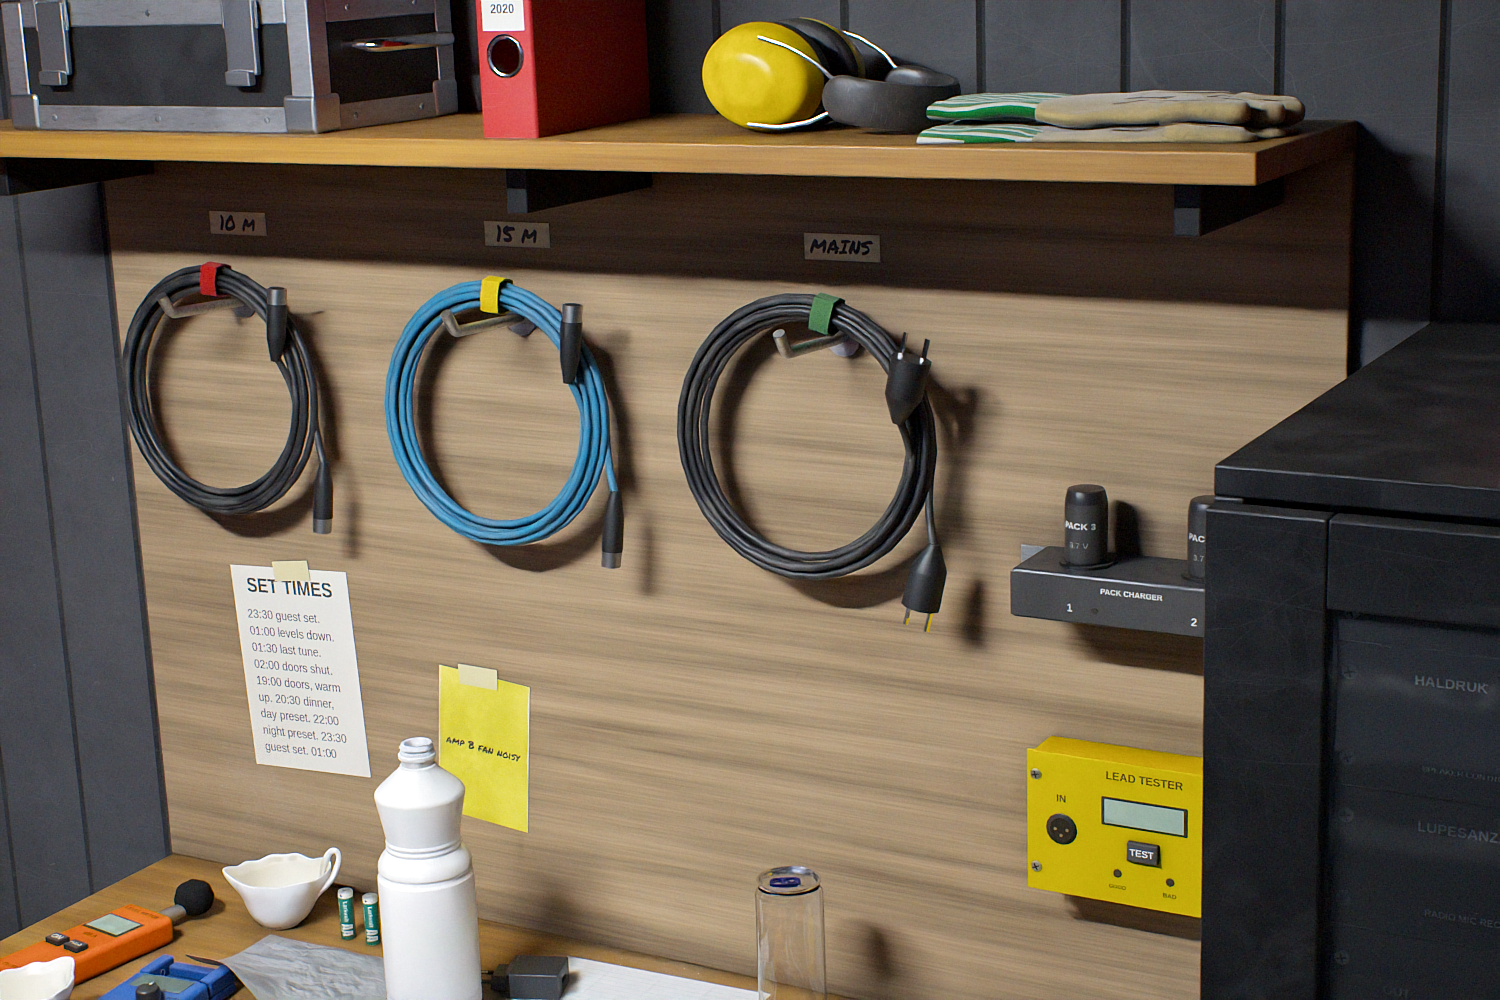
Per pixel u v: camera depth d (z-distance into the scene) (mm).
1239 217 1637
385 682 2269
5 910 2650
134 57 1970
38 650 2525
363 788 2315
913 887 2023
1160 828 1841
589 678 2145
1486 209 1670
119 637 2458
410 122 1981
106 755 2509
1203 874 1319
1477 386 1462
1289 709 1271
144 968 2131
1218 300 1768
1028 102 1648
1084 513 1799
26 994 2081
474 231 2095
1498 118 1652
